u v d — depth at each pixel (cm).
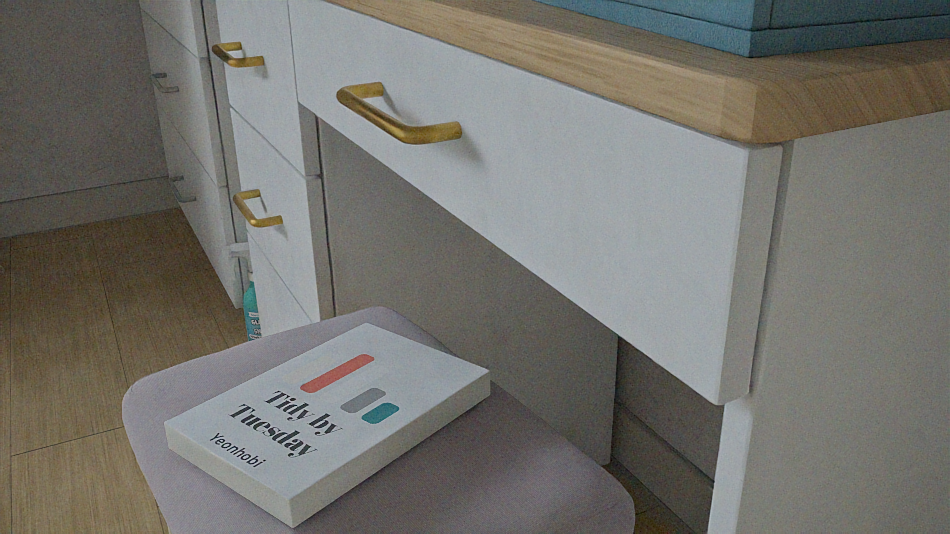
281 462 53.0
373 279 95.5
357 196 90.8
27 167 209.3
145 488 122.5
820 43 32.7
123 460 128.6
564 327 111.7
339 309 94.9
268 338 73.8
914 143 33.6
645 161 35.2
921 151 34.0
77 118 210.5
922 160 34.2
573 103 39.2
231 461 53.2
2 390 147.0
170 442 57.8
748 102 28.4
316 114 78.7
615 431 125.3
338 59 69.3
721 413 103.8
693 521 112.0
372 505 53.2
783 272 32.8
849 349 36.8
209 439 55.5
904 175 34.0
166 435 57.8
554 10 44.1
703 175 32.1
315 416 57.9
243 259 157.8
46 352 159.0
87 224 219.5
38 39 200.0
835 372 37.0
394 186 92.4
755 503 37.9
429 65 53.1
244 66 92.6
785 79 28.3
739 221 31.0
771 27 31.6
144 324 168.6
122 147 218.0
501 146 46.6
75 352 158.8
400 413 58.1
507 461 57.5
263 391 61.0
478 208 50.9
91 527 115.1
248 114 106.8
